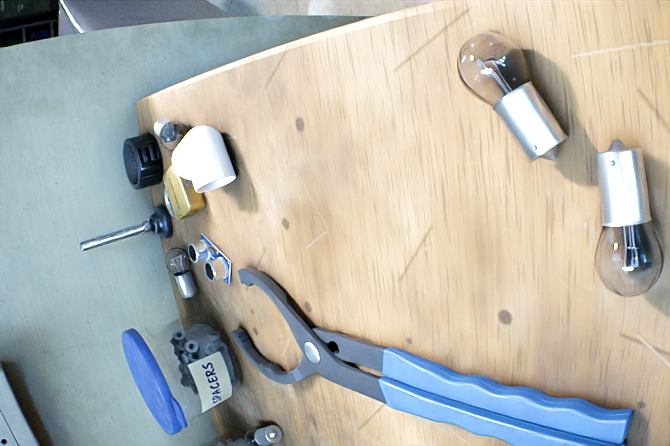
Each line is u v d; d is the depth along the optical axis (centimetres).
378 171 21.8
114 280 45.4
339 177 23.9
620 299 14.7
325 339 27.8
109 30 41.9
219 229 35.5
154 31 45.2
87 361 43.7
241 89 28.4
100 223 43.9
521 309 18.0
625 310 14.6
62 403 41.7
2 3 385.9
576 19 13.2
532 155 14.4
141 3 120.3
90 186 42.9
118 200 45.0
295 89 24.6
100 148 43.2
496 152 17.1
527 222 16.9
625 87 12.8
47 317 40.6
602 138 13.9
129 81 44.3
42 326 40.3
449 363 21.7
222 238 35.6
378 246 23.2
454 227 19.5
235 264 35.1
